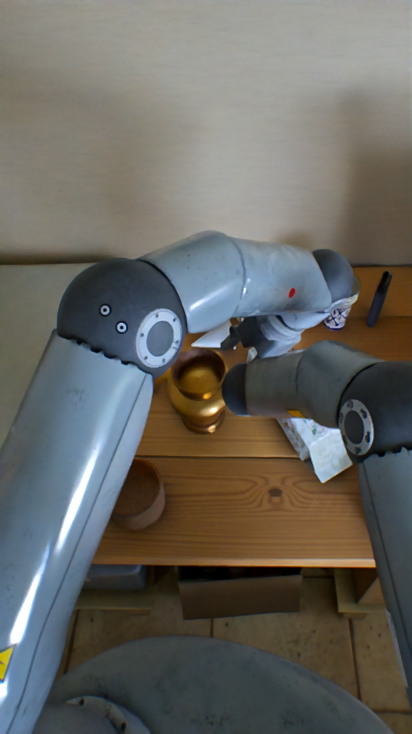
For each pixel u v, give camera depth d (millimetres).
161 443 861
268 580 1156
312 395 402
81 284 309
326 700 478
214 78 882
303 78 880
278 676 491
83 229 1140
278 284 418
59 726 388
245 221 1117
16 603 277
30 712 289
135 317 298
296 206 1084
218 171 1022
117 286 301
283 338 605
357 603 1287
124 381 299
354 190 1052
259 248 411
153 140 973
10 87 899
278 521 764
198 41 837
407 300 1105
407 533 297
